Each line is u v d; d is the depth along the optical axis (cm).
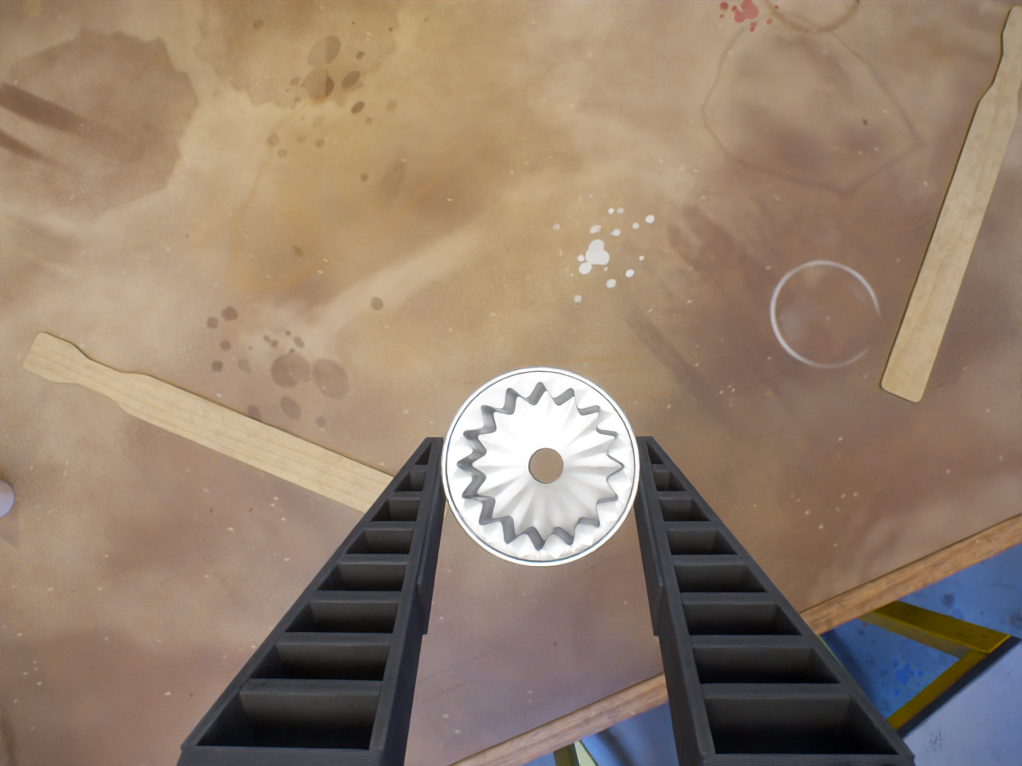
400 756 12.6
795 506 49.3
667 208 52.1
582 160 52.6
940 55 53.6
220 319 51.2
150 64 53.8
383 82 53.5
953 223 51.5
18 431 50.3
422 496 16.6
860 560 48.8
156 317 51.3
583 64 53.6
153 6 54.5
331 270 51.6
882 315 51.0
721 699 12.0
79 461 50.0
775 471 49.6
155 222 52.2
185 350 50.9
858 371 50.5
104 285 51.6
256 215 52.2
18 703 47.8
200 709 47.7
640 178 52.4
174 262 51.8
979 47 53.6
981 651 59.1
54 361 50.5
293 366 50.7
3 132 53.2
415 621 14.2
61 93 53.6
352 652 13.2
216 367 50.8
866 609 48.3
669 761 131.8
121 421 50.3
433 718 47.6
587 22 54.1
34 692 47.9
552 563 16.5
